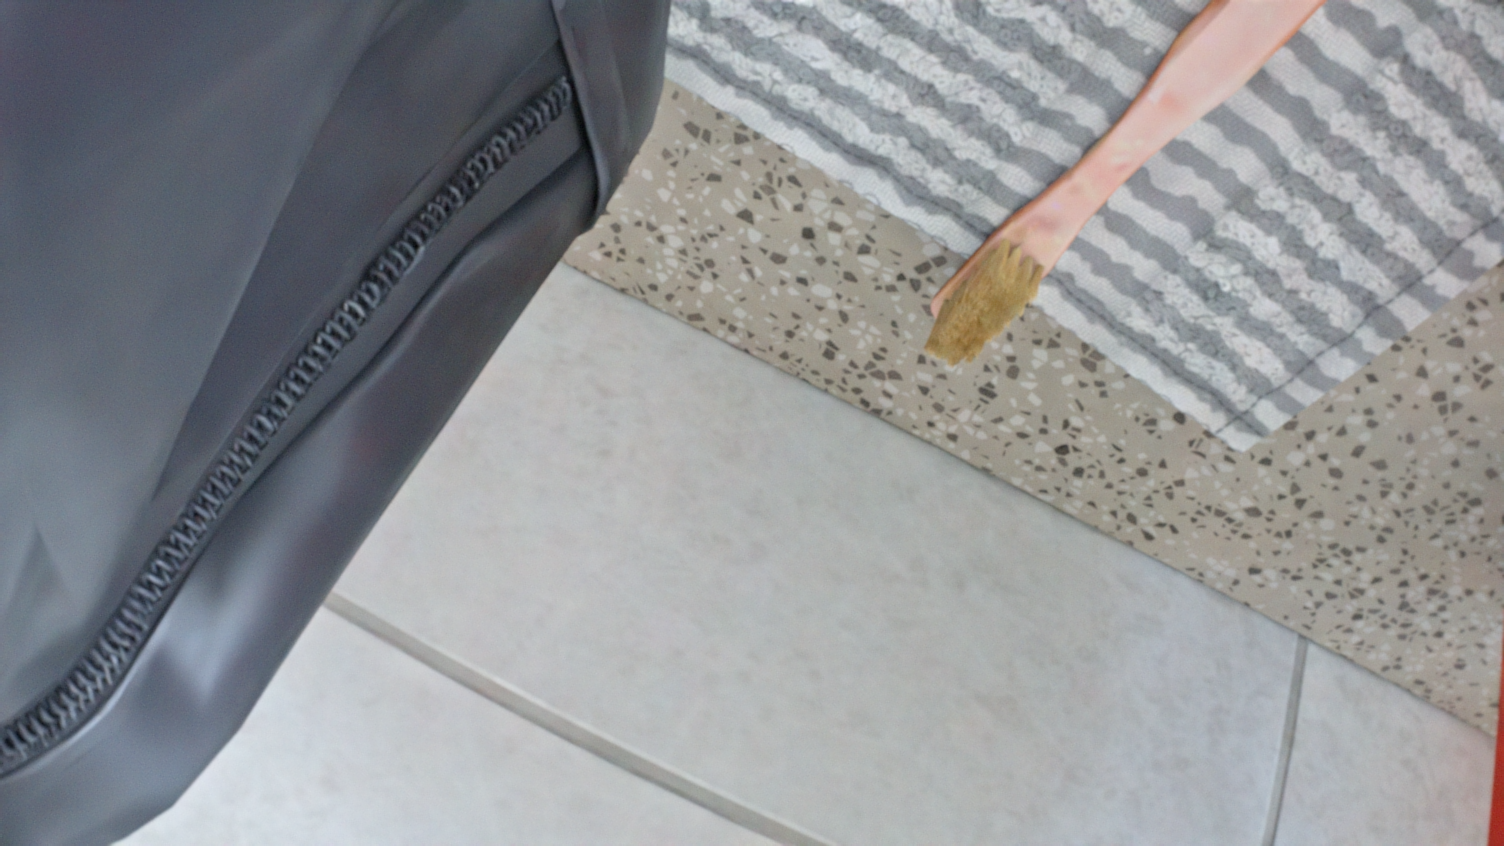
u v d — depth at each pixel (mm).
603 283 275
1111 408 237
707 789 215
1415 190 163
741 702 226
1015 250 203
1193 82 164
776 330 260
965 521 263
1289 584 254
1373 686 267
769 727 225
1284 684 260
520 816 203
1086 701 245
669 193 240
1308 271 185
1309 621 261
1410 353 192
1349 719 259
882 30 185
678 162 233
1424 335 187
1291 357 201
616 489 246
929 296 234
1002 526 265
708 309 264
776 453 261
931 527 260
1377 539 231
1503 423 192
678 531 244
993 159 197
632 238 256
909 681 238
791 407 268
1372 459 215
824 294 246
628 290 270
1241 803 240
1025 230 200
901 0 179
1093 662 251
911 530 258
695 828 210
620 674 223
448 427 243
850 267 237
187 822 184
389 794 198
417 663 214
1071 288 212
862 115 201
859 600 245
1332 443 217
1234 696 255
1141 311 209
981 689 241
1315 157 168
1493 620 233
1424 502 217
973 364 244
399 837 194
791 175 224
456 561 227
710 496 250
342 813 194
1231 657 261
